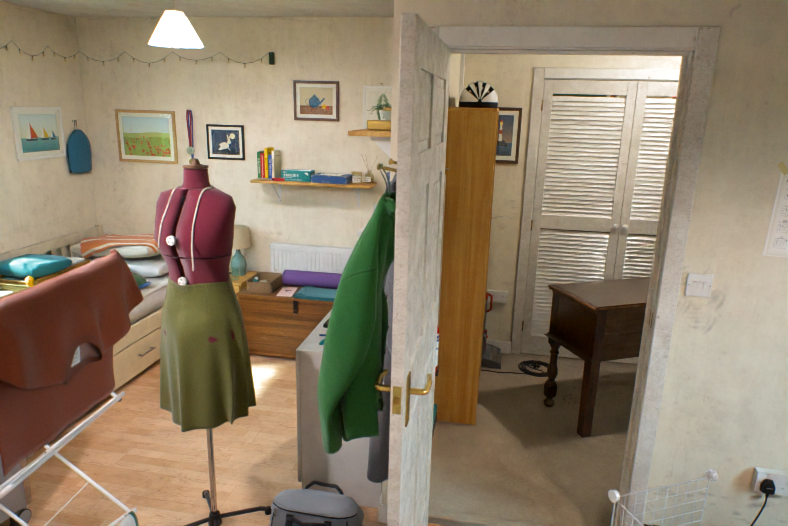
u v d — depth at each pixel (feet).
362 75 13.874
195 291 7.256
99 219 16.137
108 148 15.553
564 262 14.134
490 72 13.336
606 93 13.006
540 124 13.536
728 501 7.701
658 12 6.447
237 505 9.021
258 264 15.595
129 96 15.079
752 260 6.907
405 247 4.778
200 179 7.162
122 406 11.838
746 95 6.491
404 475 5.570
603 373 13.905
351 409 5.644
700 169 6.764
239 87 14.491
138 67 14.841
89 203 15.819
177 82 14.751
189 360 7.375
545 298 14.472
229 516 8.573
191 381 7.454
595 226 13.762
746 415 7.375
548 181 13.765
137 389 12.548
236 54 14.300
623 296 11.049
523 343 14.798
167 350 7.584
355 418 5.663
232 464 10.038
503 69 13.270
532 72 13.174
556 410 12.132
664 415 7.570
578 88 13.085
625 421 11.771
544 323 14.604
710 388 7.374
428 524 8.719
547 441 10.987
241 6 12.541
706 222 6.895
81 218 15.559
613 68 12.812
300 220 15.068
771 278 6.918
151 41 10.166
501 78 13.325
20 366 4.238
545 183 13.758
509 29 6.720
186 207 7.056
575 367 14.190
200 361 7.387
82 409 5.433
